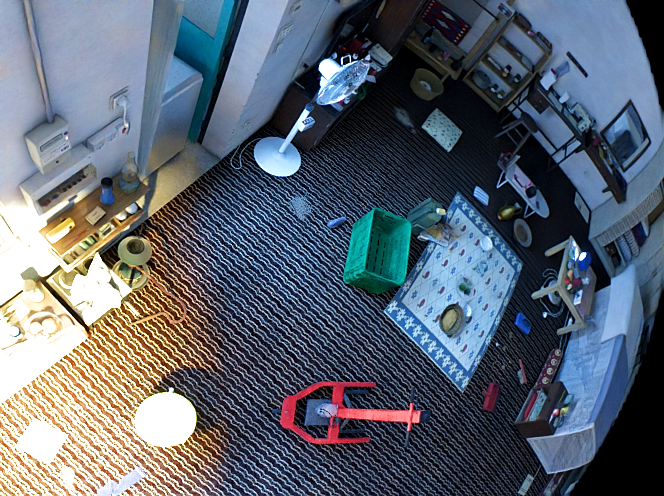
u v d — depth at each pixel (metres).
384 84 3.659
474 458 2.009
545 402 1.825
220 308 2.681
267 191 3.080
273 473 2.161
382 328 2.581
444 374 2.382
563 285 2.218
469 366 2.386
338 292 2.716
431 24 3.765
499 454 1.970
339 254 2.847
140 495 2.122
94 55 1.141
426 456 2.096
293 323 2.625
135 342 2.582
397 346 2.513
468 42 3.618
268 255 2.849
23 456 2.231
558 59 2.623
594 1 1.637
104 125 1.503
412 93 3.627
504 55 3.284
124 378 2.476
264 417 2.342
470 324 2.544
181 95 2.406
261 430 2.302
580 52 2.267
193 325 2.631
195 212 2.998
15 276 2.037
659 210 1.522
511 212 2.815
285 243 2.890
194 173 3.145
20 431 2.306
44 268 2.251
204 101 2.772
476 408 2.215
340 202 3.043
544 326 2.454
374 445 2.192
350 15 2.338
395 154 3.265
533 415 1.911
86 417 2.359
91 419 2.354
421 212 2.741
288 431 2.289
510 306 2.582
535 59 2.924
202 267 2.812
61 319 2.164
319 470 2.146
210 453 2.245
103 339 2.590
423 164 3.226
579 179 3.058
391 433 2.219
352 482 2.079
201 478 2.168
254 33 2.064
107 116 1.467
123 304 2.696
